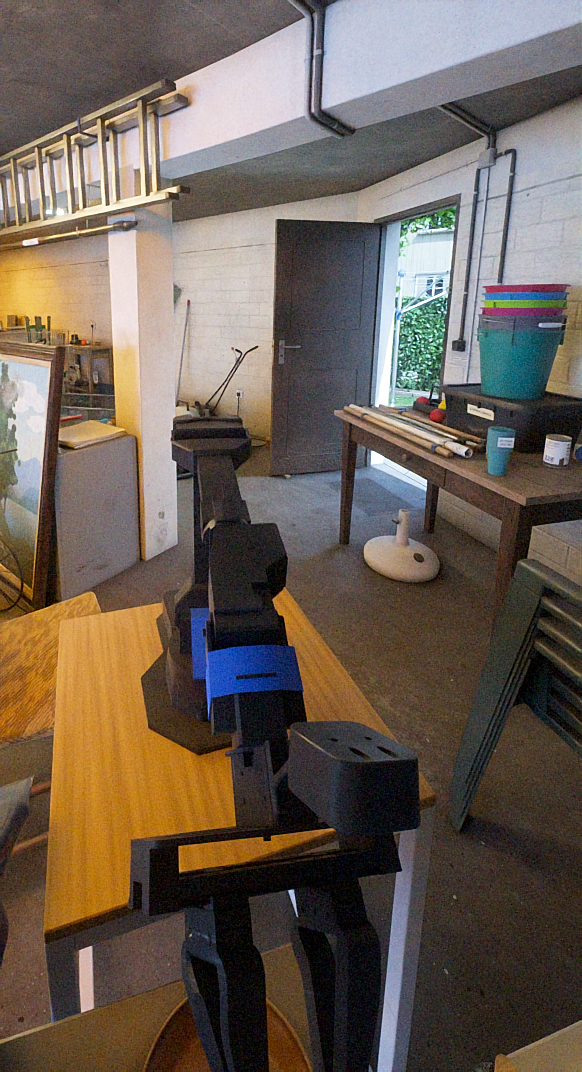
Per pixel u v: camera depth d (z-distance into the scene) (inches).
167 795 22.54
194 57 66.61
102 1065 15.37
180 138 74.34
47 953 17.84
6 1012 35.49
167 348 94.38
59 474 79.95
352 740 8.52
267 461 158.59
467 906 41.64
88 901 18.55
